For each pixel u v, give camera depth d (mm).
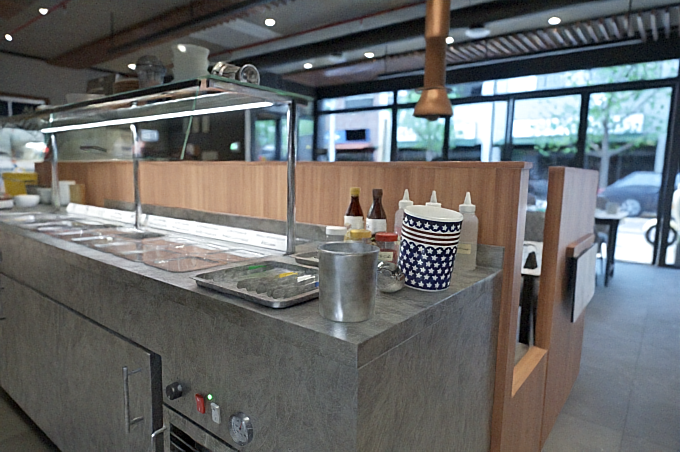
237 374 820
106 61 6793
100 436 1242
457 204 1235
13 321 1684
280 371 742
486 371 1130
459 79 6830
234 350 819
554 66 5978
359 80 7790
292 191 1242
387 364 702
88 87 2018
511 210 1143
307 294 805
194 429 933
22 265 1579
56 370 1425
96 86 1964
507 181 1143
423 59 6301
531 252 1765
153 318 1004
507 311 1173
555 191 1605
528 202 5795
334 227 1294
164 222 1777
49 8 4841
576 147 5899
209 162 1953
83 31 5633
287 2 4526
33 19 4996
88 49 6158
